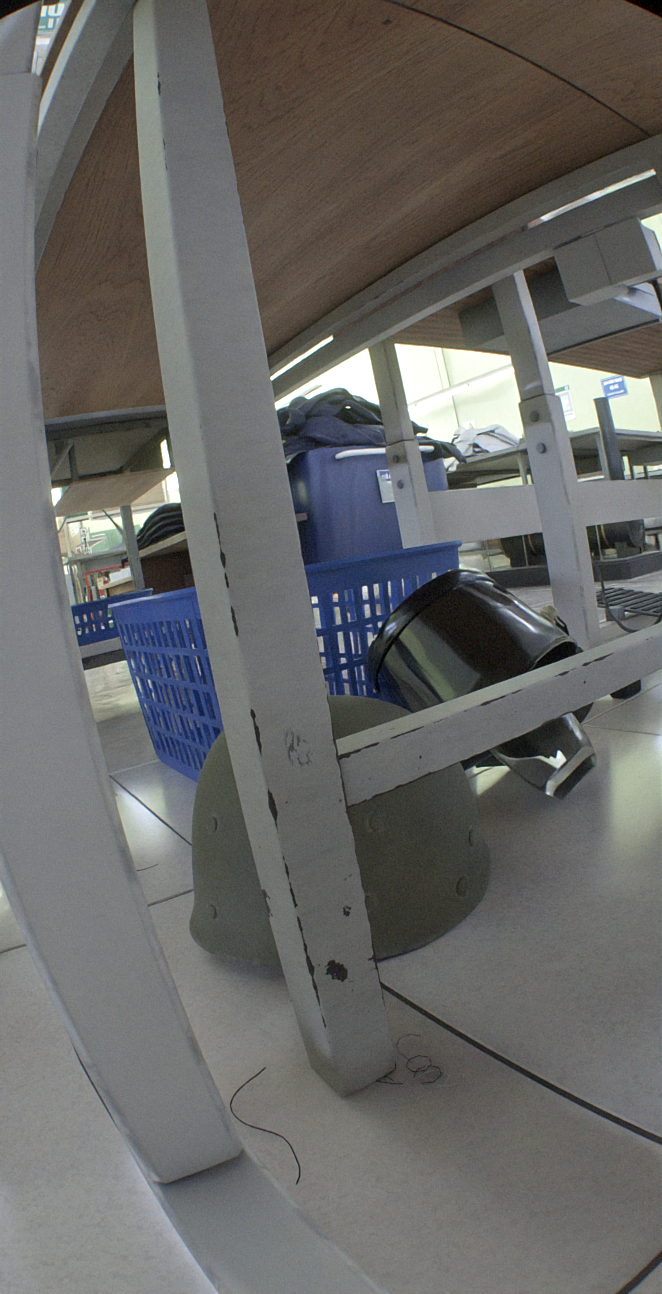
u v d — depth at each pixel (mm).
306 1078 308
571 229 678
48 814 156
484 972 378
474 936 423
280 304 1028
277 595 257
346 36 344
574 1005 323
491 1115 254
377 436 3181
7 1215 193
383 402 1211
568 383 8147
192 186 223
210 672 719
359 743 293
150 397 1437
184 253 226
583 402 8043
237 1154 187
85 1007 161
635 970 337
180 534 2832
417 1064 306
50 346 958
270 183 611
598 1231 163
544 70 391
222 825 432
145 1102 169
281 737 260
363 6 300
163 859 648
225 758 454
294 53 364
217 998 397
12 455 147
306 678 265
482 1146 235
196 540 261
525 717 340
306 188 636
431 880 435
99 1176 232
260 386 248
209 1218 157
